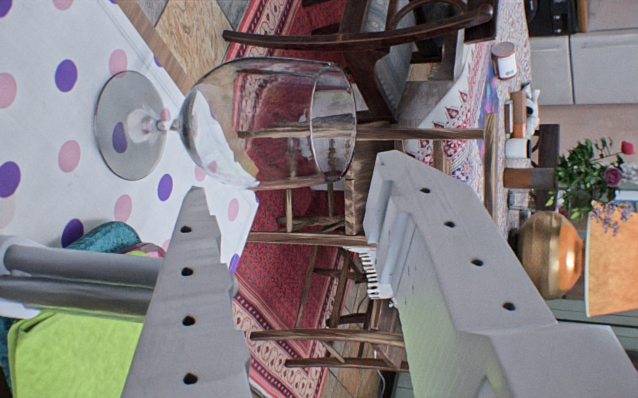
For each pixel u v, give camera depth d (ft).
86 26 1.344
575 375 0.278
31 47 1.225
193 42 6.835
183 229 0.381
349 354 10.802
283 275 8.668
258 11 7.933
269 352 8.388
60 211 1.296
